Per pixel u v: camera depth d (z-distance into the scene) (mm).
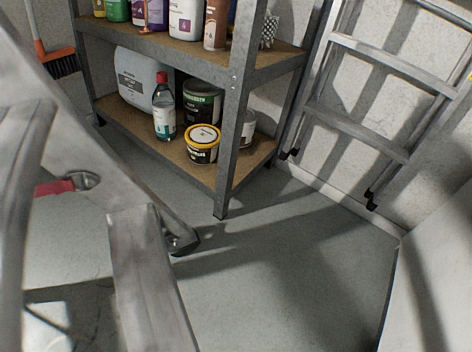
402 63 439
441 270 411
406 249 623
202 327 500
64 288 476
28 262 487
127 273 307
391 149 567
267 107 843
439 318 329
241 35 341
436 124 476
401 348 371
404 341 378
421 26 434
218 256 648
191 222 711
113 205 363
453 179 576
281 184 904
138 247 340
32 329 378
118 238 342
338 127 622
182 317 281
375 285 651
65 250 548
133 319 263
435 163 590
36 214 594
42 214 601
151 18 500
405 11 436
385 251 753
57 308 436
